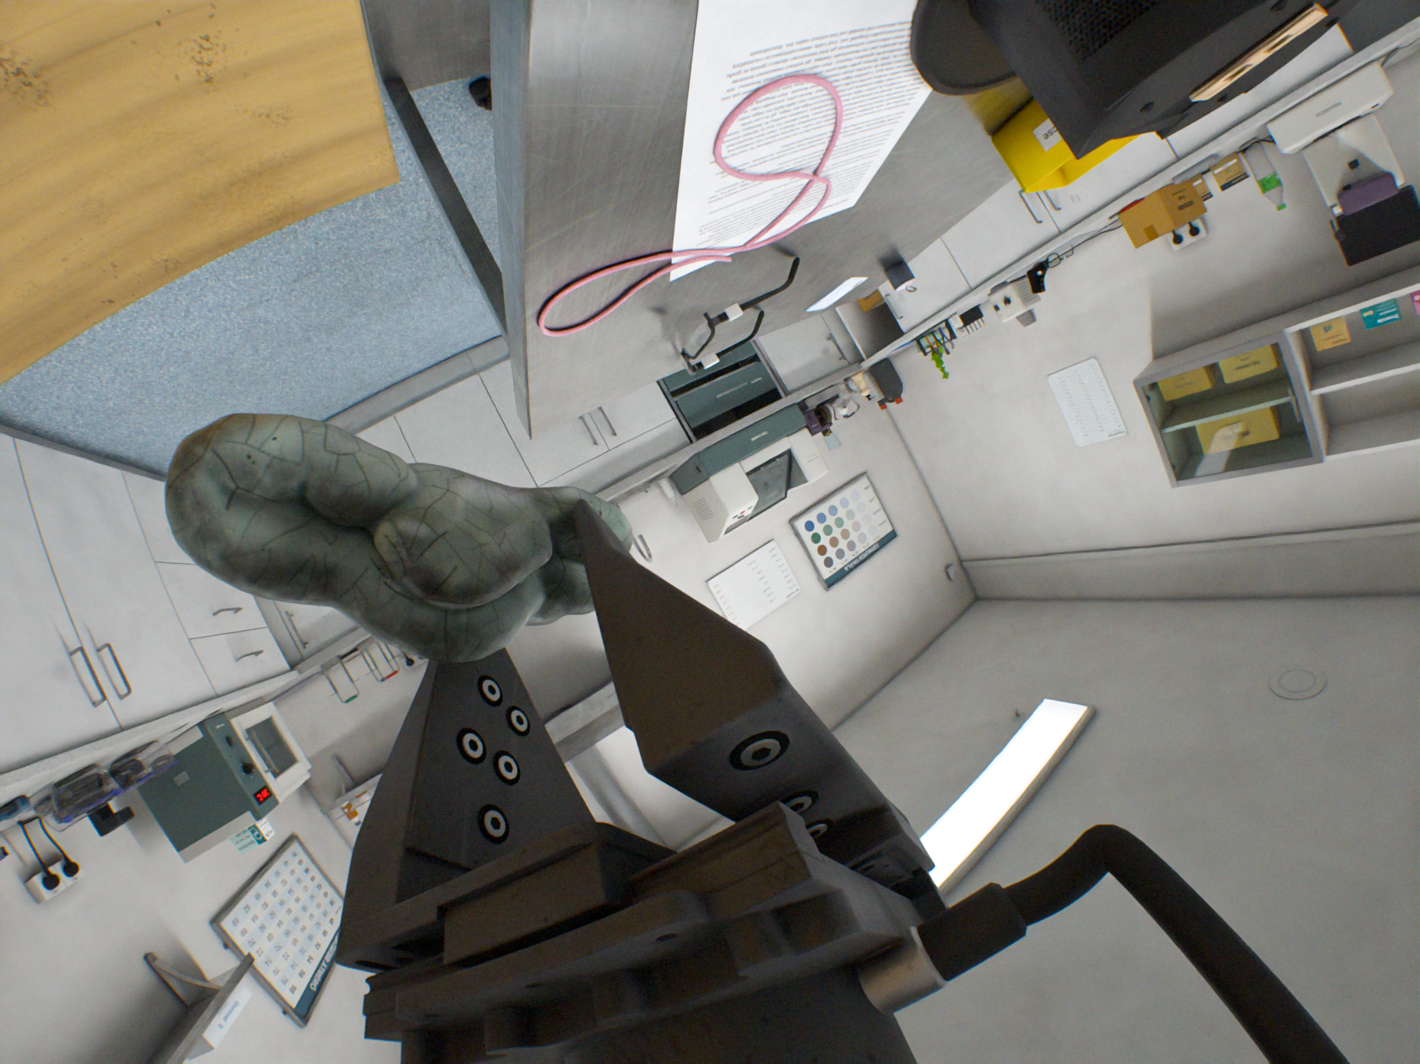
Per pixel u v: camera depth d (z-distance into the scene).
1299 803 0.922
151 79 0.064
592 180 0.238
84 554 0.797
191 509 0.060
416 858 0.068
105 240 0.088
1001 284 1.740
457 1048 0.052
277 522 0.071
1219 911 0.859
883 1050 0.050
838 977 0.059
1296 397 1.112
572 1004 0.052
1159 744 1.478
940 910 0.089
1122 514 2.206
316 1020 1.147
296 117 0.100
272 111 0.094
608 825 0.058
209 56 0.070
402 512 0.086
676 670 0.066
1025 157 0.375
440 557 0.086
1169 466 1.637
